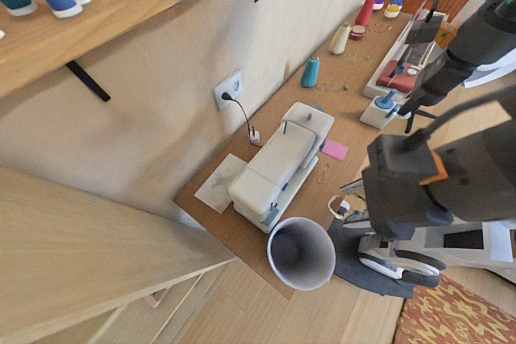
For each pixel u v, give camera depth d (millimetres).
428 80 315
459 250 458
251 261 558
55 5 157
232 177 697
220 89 569
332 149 730
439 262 561
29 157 293
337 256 1051
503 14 211
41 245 184
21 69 144
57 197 286
